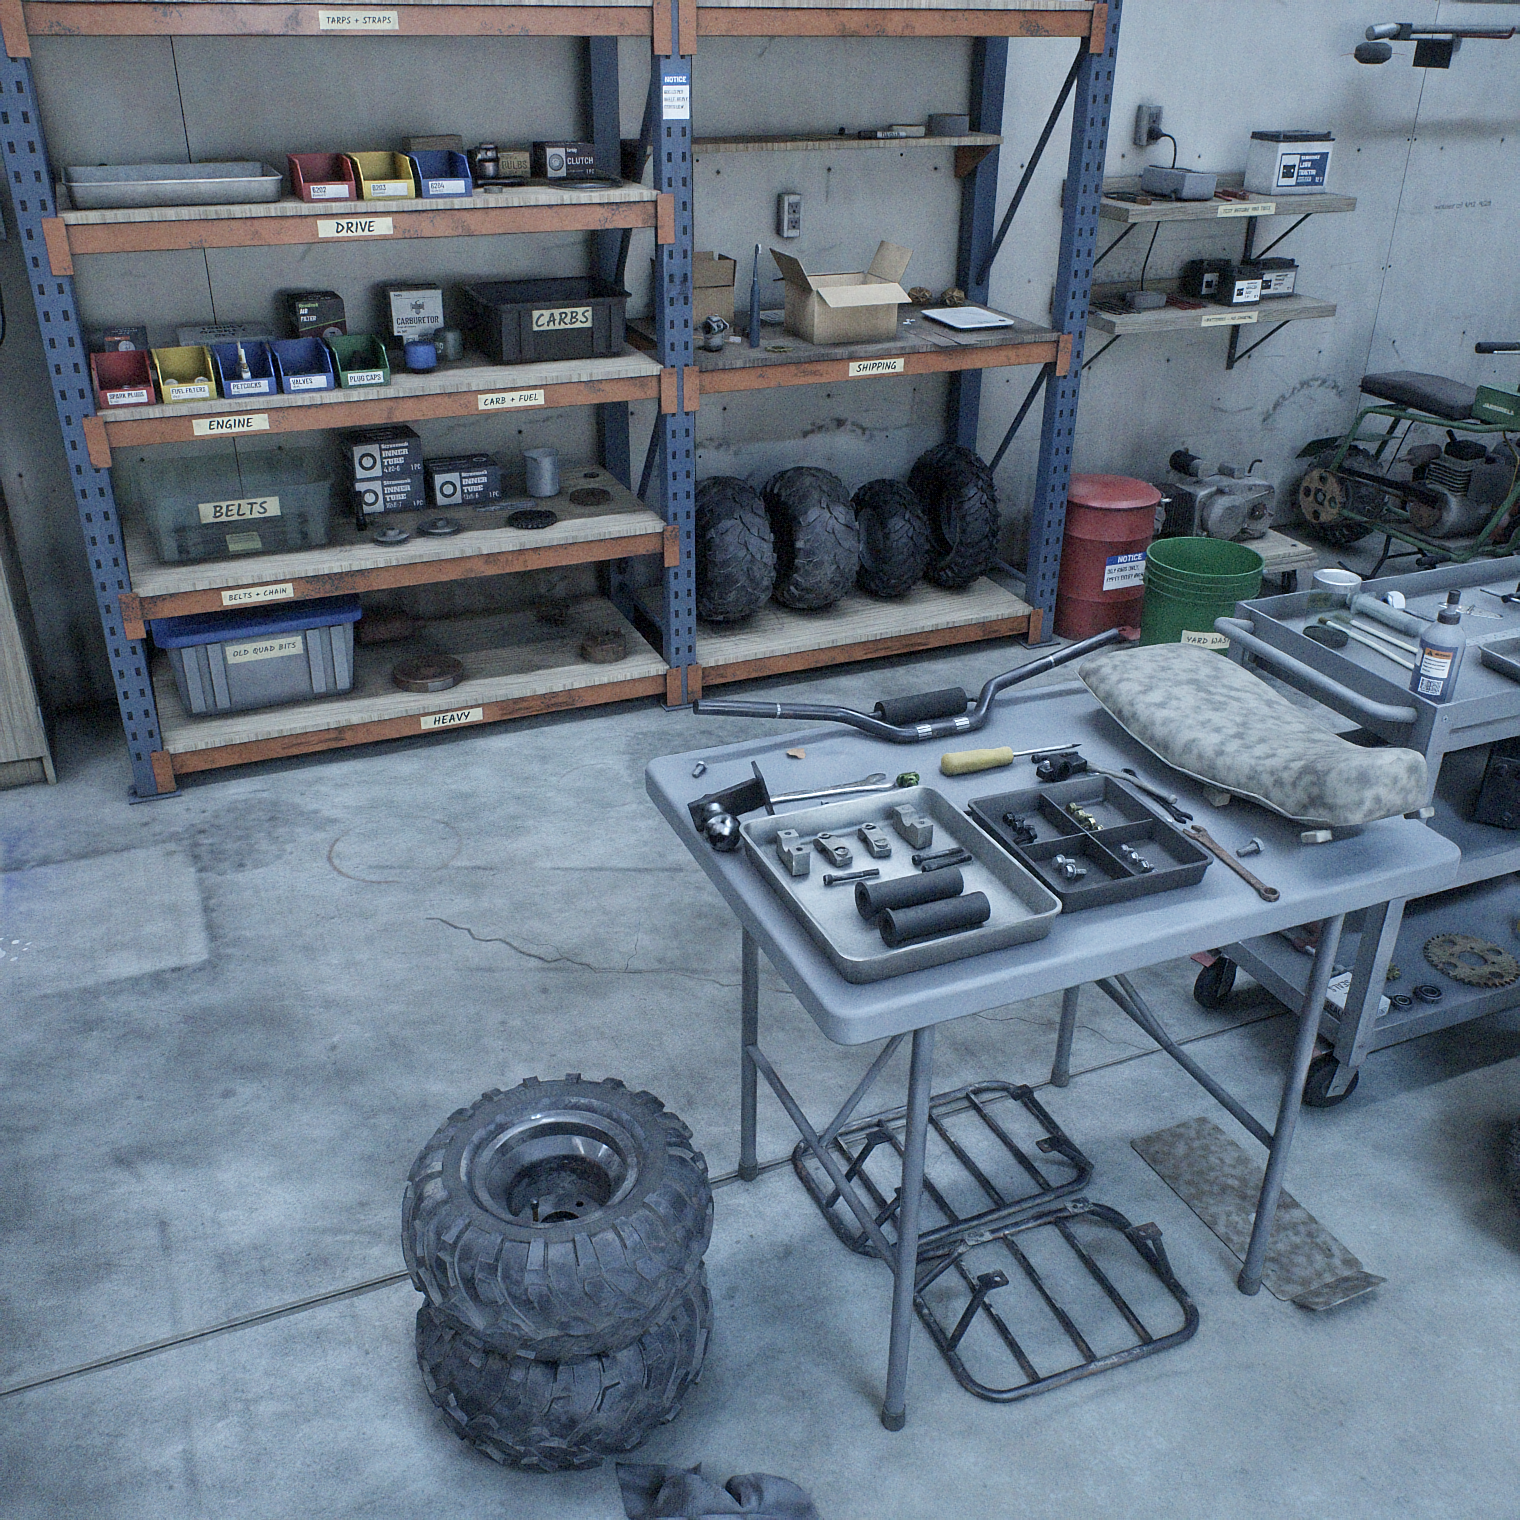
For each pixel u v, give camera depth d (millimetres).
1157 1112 2463
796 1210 2255
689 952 2853
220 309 3504
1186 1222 2243
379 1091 2484
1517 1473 1869
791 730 3710
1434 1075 2556
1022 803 1842
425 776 3471
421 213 3056
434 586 4016
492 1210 1759
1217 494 4447
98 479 3023
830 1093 2494
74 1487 1826
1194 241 4509
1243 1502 1828
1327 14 4352
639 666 3754
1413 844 1803
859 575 4209
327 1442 1887
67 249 2821
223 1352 2009
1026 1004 2720
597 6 3020
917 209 4102
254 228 2944
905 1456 1880
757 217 3929
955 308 3968
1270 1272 2154
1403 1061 2589
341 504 3679
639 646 3867
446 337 3397
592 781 3459
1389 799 1689
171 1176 2302
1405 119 4625
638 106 3684
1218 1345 2040
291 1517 1794
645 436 4072
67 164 3254
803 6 3179
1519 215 4980
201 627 3369
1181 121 4312
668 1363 1832
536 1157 1890
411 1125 2412
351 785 3427
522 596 4131
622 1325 1726
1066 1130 2421
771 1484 1813
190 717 3462
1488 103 4726
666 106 3151
